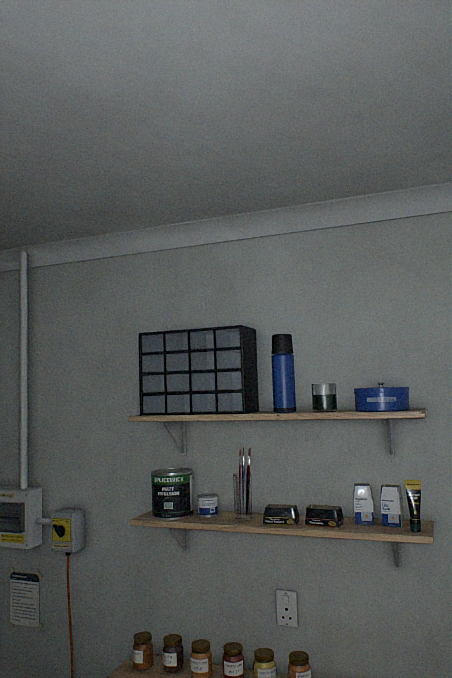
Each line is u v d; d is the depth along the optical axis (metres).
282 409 1.839
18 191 1.725
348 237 1.945
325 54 1.067
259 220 2.038
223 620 2.002
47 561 2.286
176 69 1.100
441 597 1.755
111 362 2.249
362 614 1.835
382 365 1.872
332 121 1.339
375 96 1.229
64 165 1.542
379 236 1.907
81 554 2.231
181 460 2.107
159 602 2.096
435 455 1.792
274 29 0.987
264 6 0.927
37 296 2.405
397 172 1.676
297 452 1.952
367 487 1.769
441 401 1.798
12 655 2.312
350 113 1.302
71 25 0.958
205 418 1.868
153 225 2.125
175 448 2.120
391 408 1.680
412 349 1.842
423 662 1.759
